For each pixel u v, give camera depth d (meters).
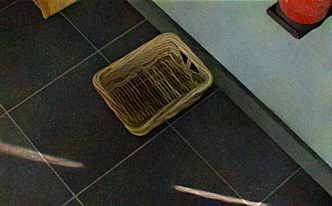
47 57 1.888
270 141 1.760
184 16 1.748
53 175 1.686
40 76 1.852
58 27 1.949
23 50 1.900
